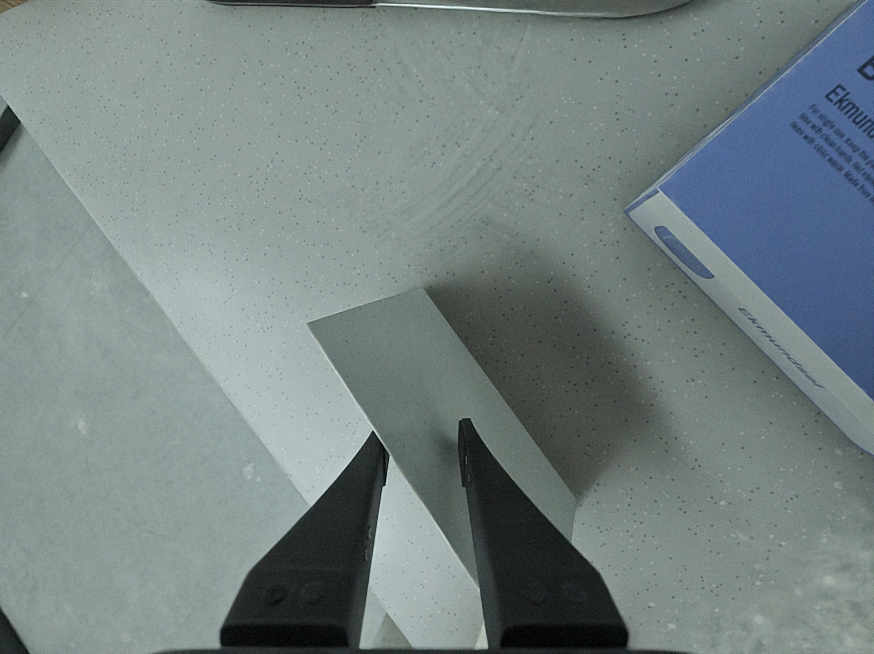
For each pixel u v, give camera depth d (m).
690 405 0.205
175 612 1.543
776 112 0.132
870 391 0.135
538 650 0.068
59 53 0.273
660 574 0.218
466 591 0.247
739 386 0.198
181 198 0.264
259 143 0.245
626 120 0.197
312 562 0.088
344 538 0.095
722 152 0.137
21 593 1.753
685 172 0.140
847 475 0.192
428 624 0.256
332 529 0.098
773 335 0.167
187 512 1.469
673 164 0.194
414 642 0.260
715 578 0.211
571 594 0.081
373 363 0.152
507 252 0.218
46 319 1.526
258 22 0.236
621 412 0.213
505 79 0.208
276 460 0.270
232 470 1.397
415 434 0.148
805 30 0.176
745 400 0.198
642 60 0.192
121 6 0.257
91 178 0.279
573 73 0.200
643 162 0.197
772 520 0.202
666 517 0.214
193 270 0.268
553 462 0.225
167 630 1.565
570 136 0.203
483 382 0.218
